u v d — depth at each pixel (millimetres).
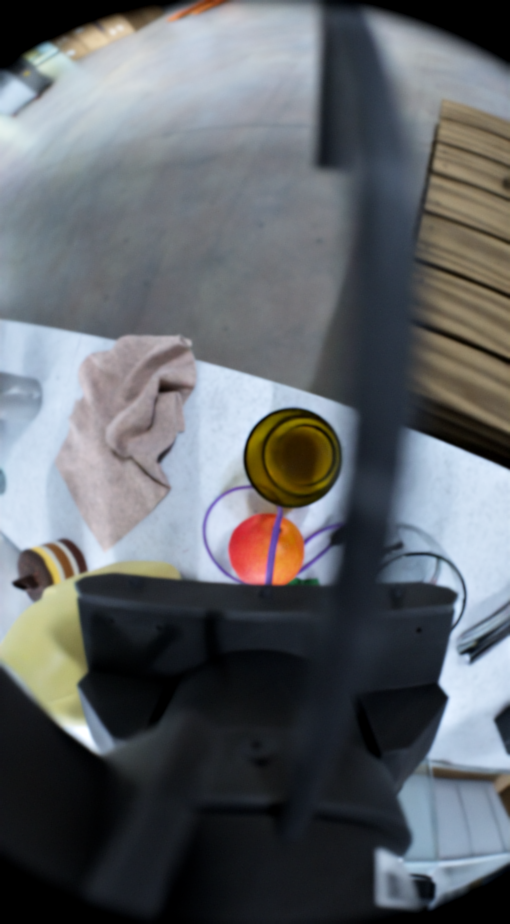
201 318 1299
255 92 1113
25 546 463
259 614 70
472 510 271
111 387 361
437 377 540
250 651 78
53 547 383
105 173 1439
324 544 316
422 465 284
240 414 332
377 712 68
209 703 58
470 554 273
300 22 886
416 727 59
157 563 344
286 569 262
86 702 66
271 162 1145
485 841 206
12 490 463
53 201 1593
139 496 374
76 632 200
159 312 1358
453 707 280
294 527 281
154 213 1341
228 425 337
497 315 490
